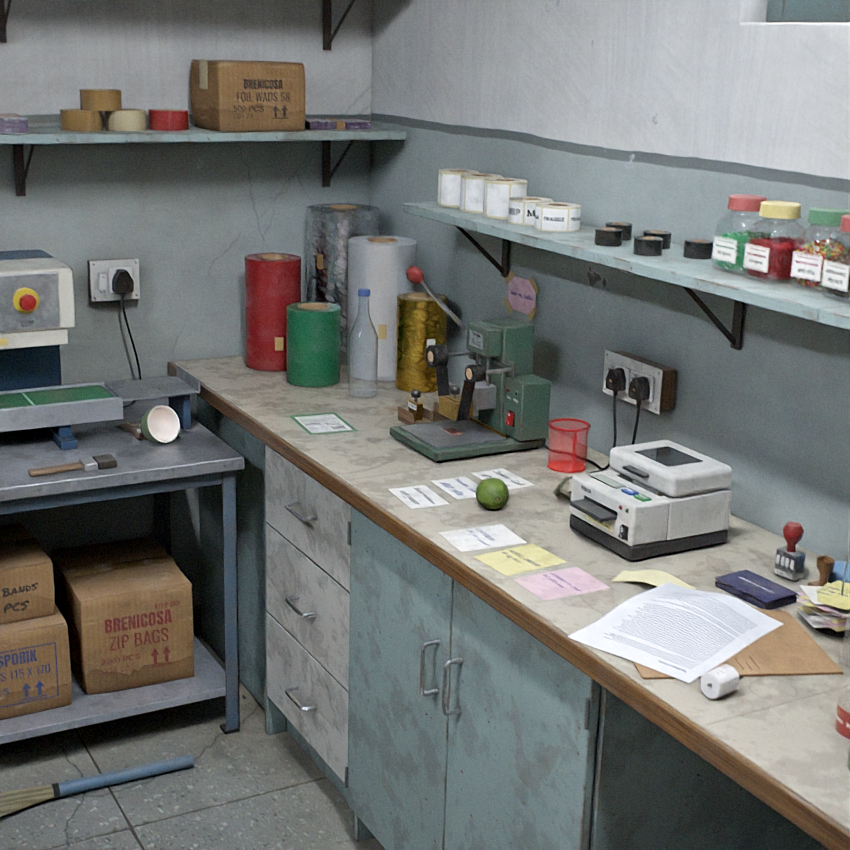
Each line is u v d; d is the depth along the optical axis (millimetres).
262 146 3608
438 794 2492
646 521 2294
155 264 3550
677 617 2037
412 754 2573
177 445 3227
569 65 2879
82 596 3206
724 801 2198
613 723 2029
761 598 2132
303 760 3251
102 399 3204
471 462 2832
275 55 3559
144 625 3273
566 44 2880
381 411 3200
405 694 2571
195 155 3526
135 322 3566
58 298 3101
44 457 3109
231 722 3356
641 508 2282
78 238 3434
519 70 3052
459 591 2330
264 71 3319
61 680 3185
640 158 2700
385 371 3471
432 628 2438
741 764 1677
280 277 3478
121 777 3111
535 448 2936
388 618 2601
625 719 2039
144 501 3712
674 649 1967
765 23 2351
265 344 3524
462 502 2585
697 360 2613
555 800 2123
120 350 3566
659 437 2746
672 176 2618
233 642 3298
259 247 3680
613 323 2843
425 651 2474
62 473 3000
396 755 2639
